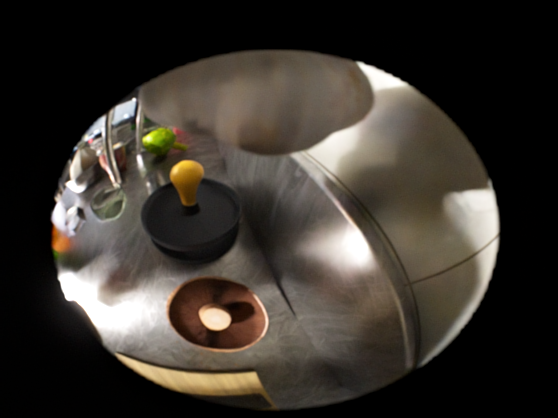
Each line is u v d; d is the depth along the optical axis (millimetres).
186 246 119
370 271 75
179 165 92
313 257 120
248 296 147
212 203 171
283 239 156
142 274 128
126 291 102
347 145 93
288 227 143
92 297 54
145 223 118
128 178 187
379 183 83
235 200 182
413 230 68
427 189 52
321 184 97
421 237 63
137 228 158
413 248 69
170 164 261
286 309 171
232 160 255
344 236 90
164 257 156
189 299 124
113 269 107
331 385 68
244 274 185
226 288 149
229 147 264
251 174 191
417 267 65
